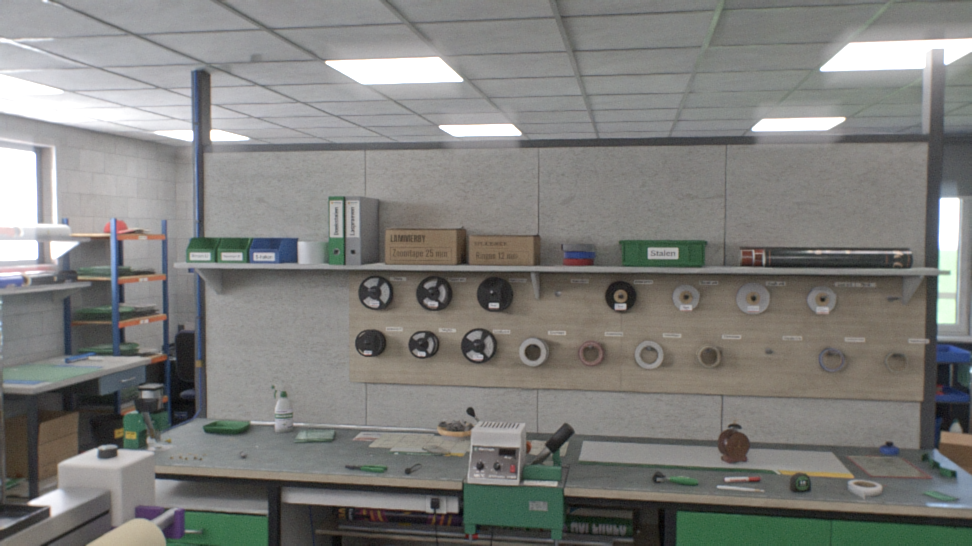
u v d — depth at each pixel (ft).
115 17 10.522
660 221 12.704
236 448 12.125
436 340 13.310
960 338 22.319
